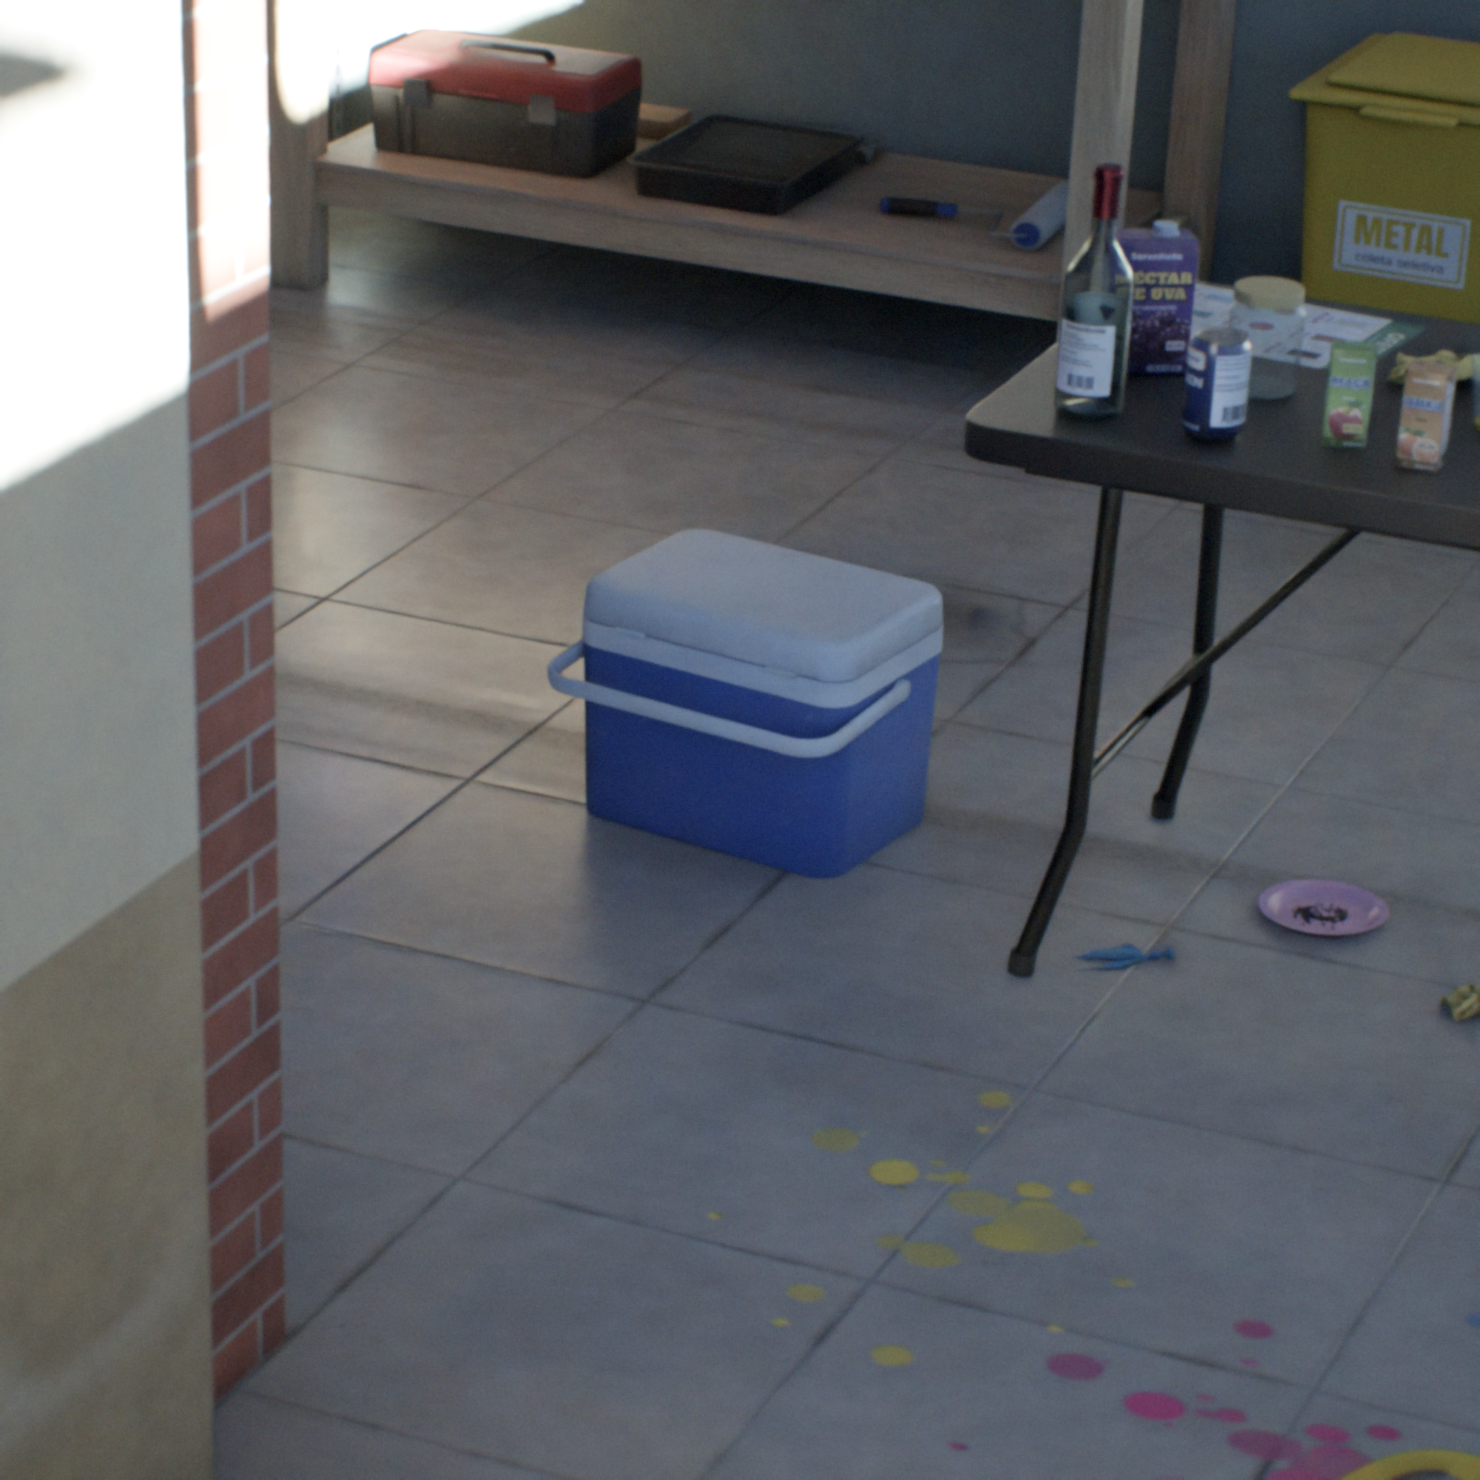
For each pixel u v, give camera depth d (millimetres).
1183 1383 4018
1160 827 5171
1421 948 4888
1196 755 5375
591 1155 4384
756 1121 4461
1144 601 5854
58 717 2876
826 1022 4672
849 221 6690
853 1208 4301
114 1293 3145
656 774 5064
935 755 5349
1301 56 6772
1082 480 4499
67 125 2714
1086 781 4689
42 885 2908
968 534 6070
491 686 5507
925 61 7039
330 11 7431
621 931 4863
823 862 4993
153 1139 3146
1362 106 6217
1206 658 4803
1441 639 5760
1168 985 4781
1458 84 6244
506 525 6045
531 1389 3973
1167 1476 3872
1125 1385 4011
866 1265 4199
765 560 5092
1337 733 5454
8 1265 2987
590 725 5091
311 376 6614
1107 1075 4580
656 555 5096
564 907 4916
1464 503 4285
